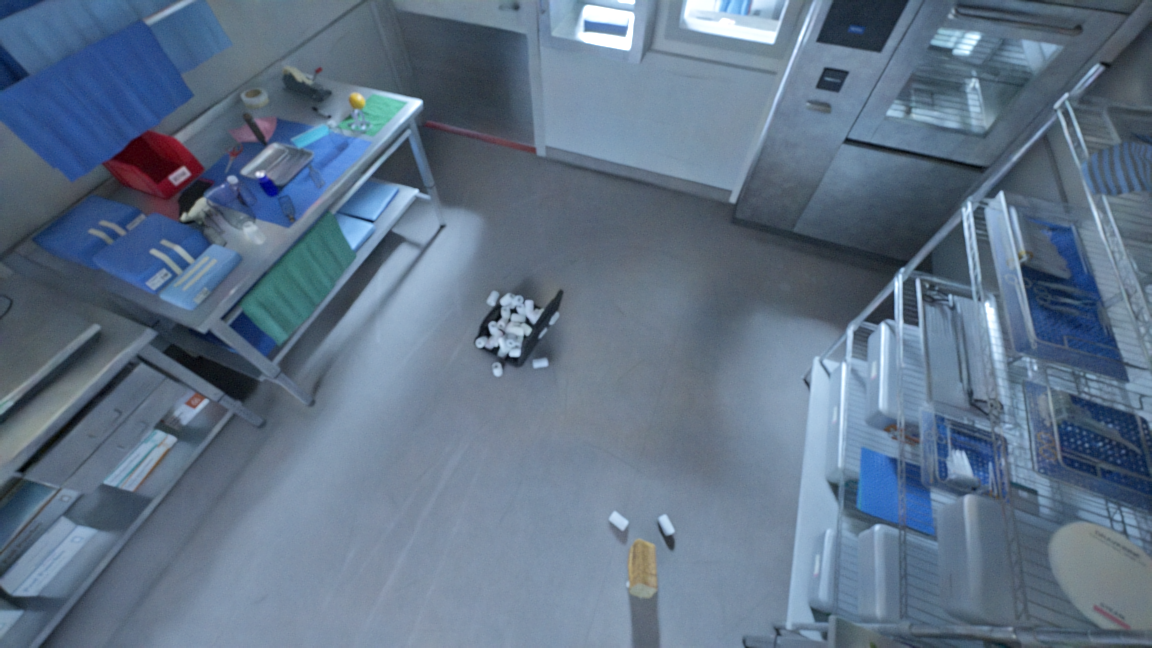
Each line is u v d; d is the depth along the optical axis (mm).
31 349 1497
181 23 1894
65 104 1566
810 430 2109
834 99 2245
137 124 1780
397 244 3046
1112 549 865
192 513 2117
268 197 2003
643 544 1951
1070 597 829
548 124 3301
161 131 2168
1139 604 816
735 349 2577
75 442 1542
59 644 1845
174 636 1856
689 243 3028
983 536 1092
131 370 1647
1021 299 1134
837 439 1949
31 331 1536
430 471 2215
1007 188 2304
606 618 1877
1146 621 802
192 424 2099
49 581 1751
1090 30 1731
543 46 2853
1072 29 1709
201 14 1954
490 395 2434
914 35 1937
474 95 3423
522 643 1833
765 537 2040
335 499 2146
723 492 2149
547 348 2591
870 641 1095
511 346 2507
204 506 2134
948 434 1301
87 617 1895
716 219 3150
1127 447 979
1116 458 966
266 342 2294
